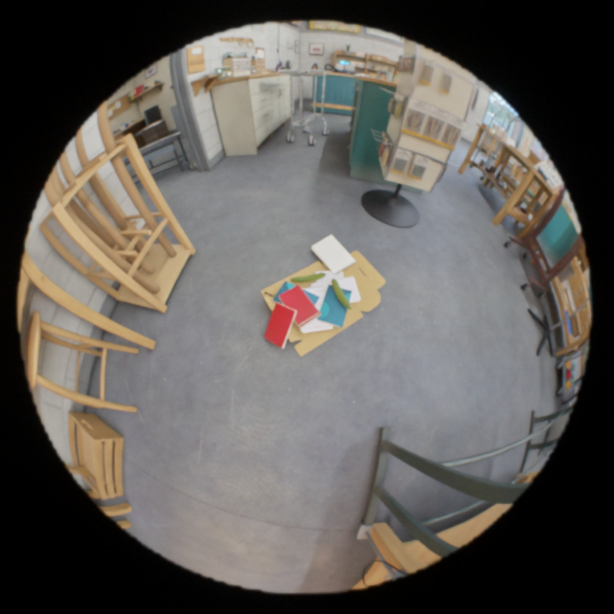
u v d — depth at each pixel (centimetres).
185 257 103.6
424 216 132.3
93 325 77.3
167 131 213.1
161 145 129.6
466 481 21.9
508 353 83.8
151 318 91.5
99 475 35.2
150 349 84.0
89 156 41.5
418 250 115.1
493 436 63.5
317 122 241.5
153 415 70.0
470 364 82.4
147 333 87.7
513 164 302.8
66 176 26.2
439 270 108.5
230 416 73.1
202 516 50.3
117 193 75.2
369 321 93.0
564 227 51.2
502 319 94.0
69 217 29.8
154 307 87.3
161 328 89.2
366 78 71.0
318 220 123.9
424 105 52.6
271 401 76.6
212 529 47.3
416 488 57.7
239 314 93.6
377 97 84.2
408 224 124.1
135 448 61.0
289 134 180.1
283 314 83.4
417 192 148.1
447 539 26.2
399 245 116.1
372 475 62.5
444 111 50.8
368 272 100.1
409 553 24.1
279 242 114.5
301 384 80.0
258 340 88.2
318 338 88.7
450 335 89.7
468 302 98.9
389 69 230.6
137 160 50.2
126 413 68.3
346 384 80.1
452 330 91.0
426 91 45.9
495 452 34.4
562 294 81.1
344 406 76.0
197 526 46.7
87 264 68.1
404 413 73.9
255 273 104.3
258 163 163.8
